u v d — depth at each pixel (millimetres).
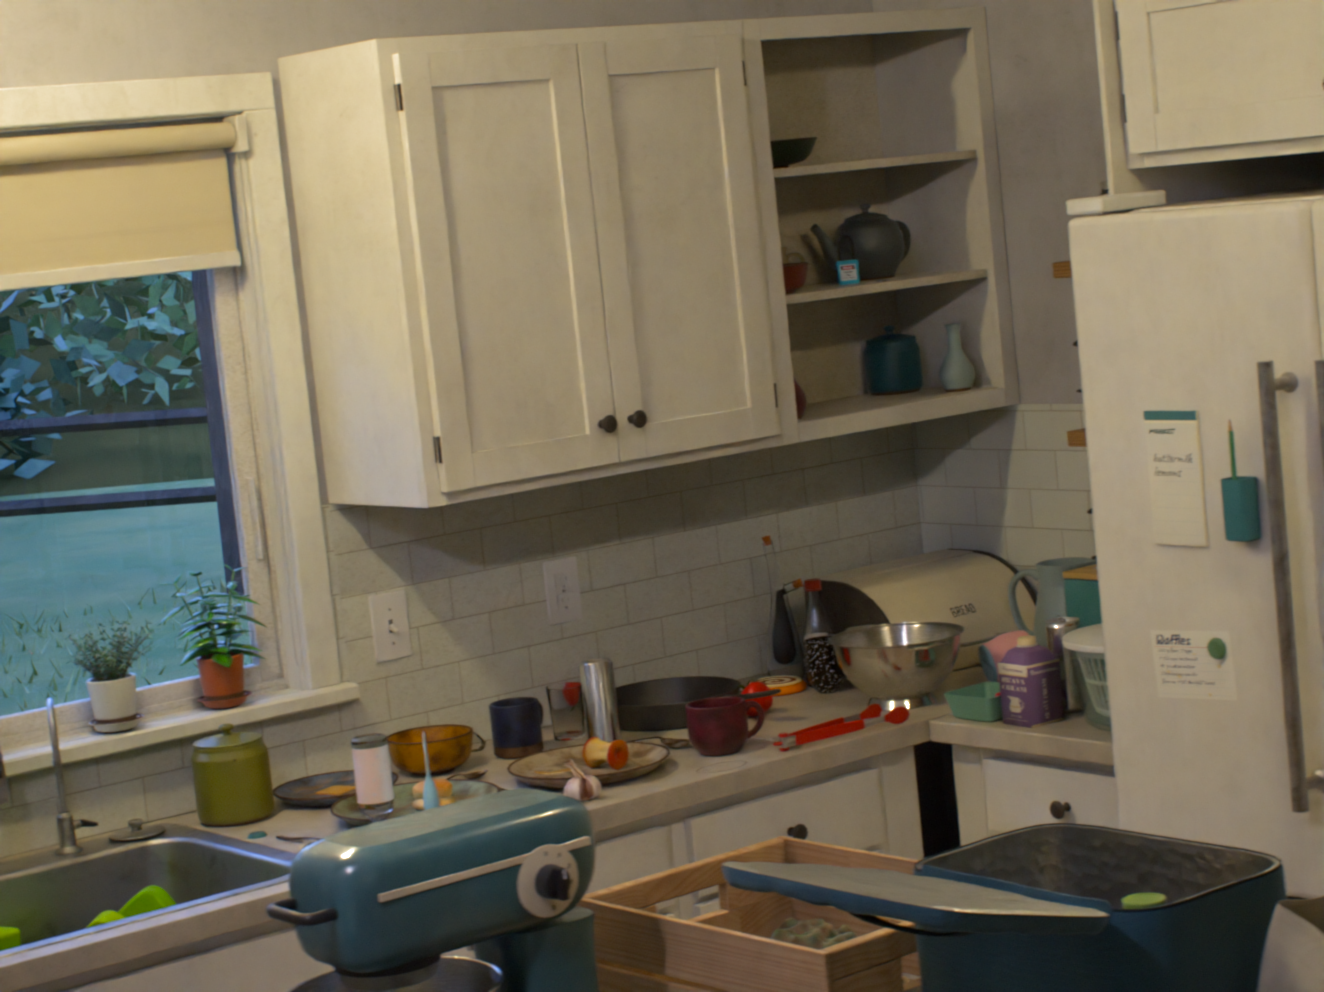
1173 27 4132
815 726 4653
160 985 3862
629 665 5126
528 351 4587
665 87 4752
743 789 4484
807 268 5049
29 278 4385
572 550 5041
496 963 2746
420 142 4439
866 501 5480
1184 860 2672
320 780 4660
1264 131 4016
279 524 4667
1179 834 4153
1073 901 2480
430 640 4856
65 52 4417
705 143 4808
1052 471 5260
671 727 4858
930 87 5355
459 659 4894
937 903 2325
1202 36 4091
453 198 4490
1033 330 5258
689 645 5213
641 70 4709
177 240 4553
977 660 5180
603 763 4552
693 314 4799
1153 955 2447
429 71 4447
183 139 4513
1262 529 3942
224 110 4574
